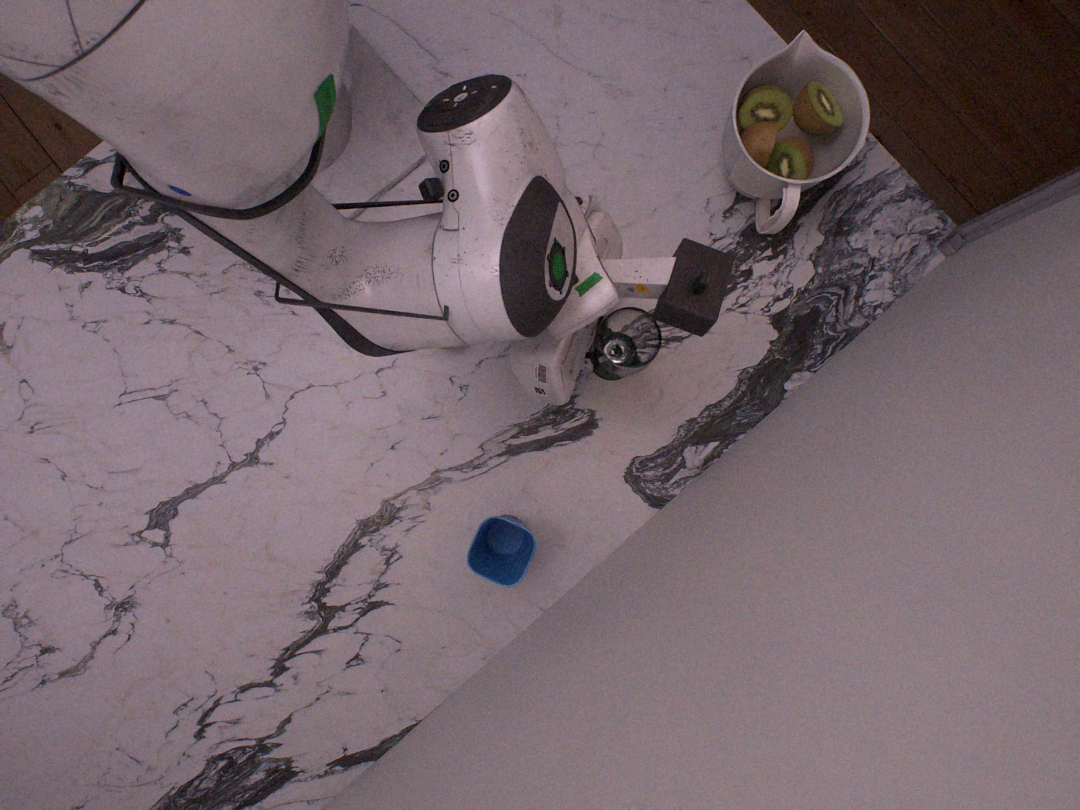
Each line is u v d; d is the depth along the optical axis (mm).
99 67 161
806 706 251
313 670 683
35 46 153
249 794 673
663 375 709
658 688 353
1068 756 162
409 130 719
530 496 698
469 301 366
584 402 707
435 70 737
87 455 701
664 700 337
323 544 694
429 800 464
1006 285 495
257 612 688
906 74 1505
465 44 740
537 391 550
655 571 530
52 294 715
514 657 623
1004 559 240
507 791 383
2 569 691
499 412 706
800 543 377
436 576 691
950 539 275
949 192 1482
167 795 672
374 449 702
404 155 716
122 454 701
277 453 702
